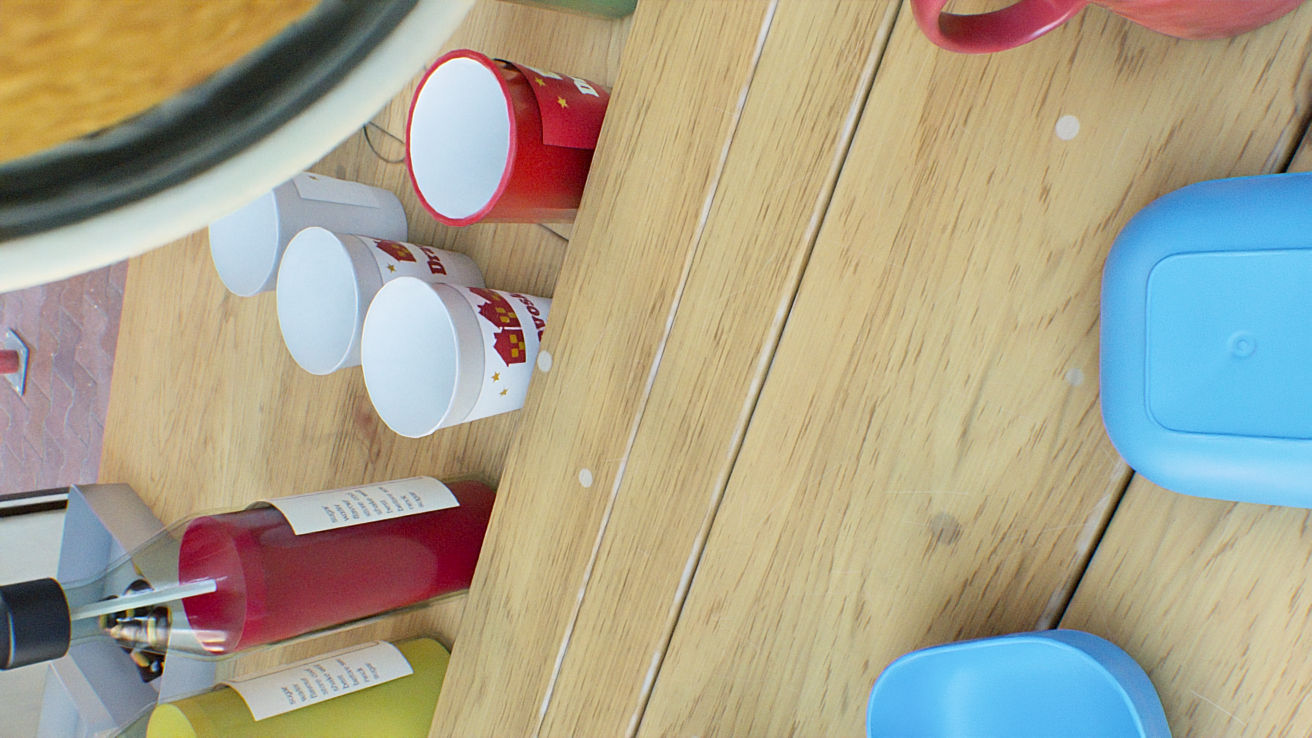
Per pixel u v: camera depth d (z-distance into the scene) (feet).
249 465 2.857
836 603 1.529
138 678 3.295
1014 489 1.352
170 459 3.138
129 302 3.240
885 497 1.468
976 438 1.380
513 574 1.963
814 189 1.508
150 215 0.231
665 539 1.725
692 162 1.641
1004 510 1.362
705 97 1.618
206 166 0.240
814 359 1.526
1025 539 1.347
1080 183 1.276
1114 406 1.133
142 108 0.177
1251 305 1.032
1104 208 1.261
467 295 1.874
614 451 1.783
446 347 2.059
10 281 0.224
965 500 1.395
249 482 2.863
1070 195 1.285
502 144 1.971
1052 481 1.321
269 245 2.352
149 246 0.233
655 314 1.708
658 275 1.698
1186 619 1.232
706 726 1.696
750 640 1.630
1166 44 1.207
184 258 3.008
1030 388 1.331
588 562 1.840
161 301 3.111
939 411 1.410
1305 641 1.157
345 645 2.624
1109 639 1.289
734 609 1.646
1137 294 1.100
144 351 3.198
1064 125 1.284
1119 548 1.275
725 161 1.611
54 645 1.625
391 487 2.064
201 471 3.025
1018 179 1.323
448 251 2.225
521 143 1.700
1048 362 1.314
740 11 1.568
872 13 1.434
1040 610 1.341
